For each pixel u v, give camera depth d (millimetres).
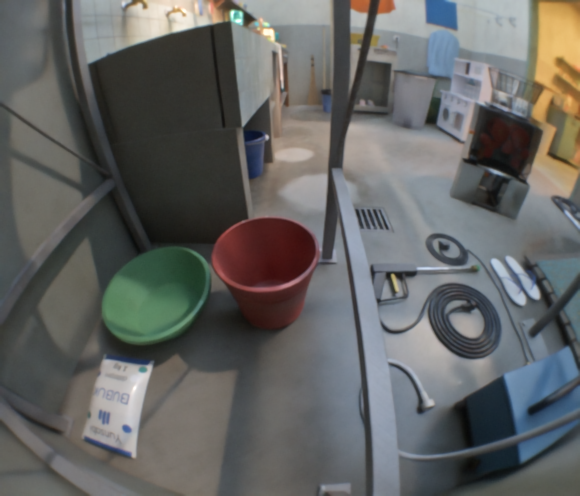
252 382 585
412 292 778
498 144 945
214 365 622
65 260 589
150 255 809
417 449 405
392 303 752
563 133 1873
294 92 3226
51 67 403
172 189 849
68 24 361
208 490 360
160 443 441
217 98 636
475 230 1014
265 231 745
